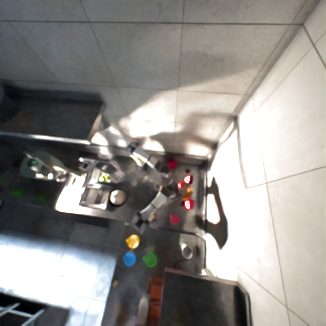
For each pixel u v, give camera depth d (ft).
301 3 0.913
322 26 0.853
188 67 1.423
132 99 1.972
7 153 4.479
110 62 1.494
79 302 4.911
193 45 1.231
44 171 2.760
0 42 1.462
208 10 1.008
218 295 1.339
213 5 0.980
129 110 2.212
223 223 1.992
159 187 3.598
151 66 1.470
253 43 1.154
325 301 0.666
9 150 4.427
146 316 2.020
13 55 1.584
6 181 4.709
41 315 4.813
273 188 1.097
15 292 5.114
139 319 1.967
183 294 1.355
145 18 1.102
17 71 1.795
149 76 1.586
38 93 2.087
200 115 2.081
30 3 1.118
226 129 2.314
